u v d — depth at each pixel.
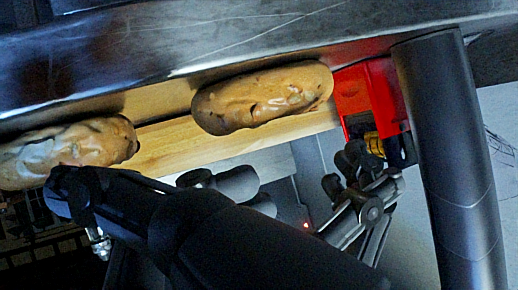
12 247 7.717
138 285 0.070
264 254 0.050
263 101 0.177
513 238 0.449
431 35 0.213
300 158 1.078
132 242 0.068
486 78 0.424
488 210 0.216
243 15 0.156
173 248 0.060
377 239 0.153
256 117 0.178
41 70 0.131
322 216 1.037
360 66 0.285
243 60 0.157
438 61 0.213
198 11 0.150
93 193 0.076
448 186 0.222
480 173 0.215
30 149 0.163
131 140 0.204
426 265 0.648
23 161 0.162
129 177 0.080
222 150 0.338
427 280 0.653
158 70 0.145
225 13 0.154
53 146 0.166
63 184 0.087
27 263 7.770
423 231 0.637
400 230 0.703
